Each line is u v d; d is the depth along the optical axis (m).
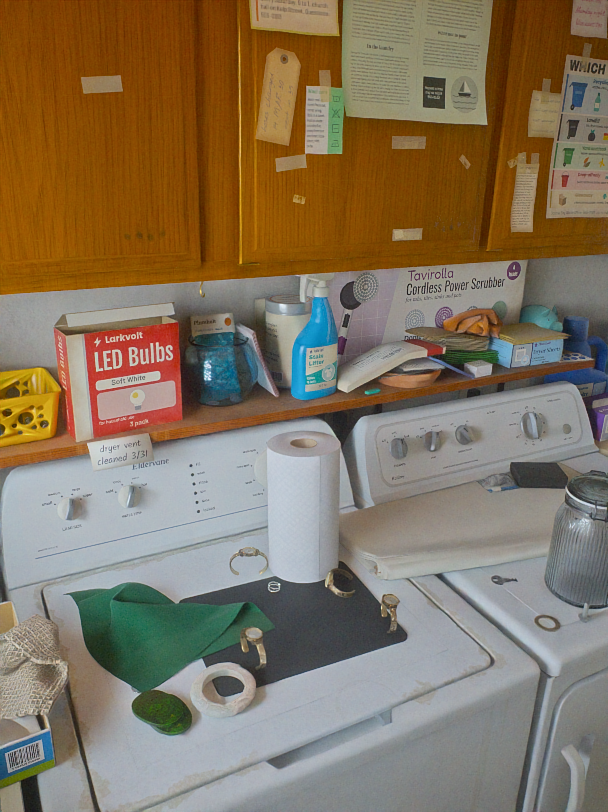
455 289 1.610
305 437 1.169
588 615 1.093
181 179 0.958
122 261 0.963
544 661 1.023
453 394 1.832
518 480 1.487
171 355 1.200
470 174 1.186
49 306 1.276
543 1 1.140
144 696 0.896
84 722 0.875
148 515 1.238
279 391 1.411
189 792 0.786
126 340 1.144
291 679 0.953
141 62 0.886
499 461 1.581
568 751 1.095
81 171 0.895
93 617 1.060
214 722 0.879
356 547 1.239
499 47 1.137
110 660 0.976
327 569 1.162
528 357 1.610
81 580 1.157
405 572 1.166
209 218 1.016
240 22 0.934
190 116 0.942
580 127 1.264
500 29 1.126
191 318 1.314
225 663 0.954
